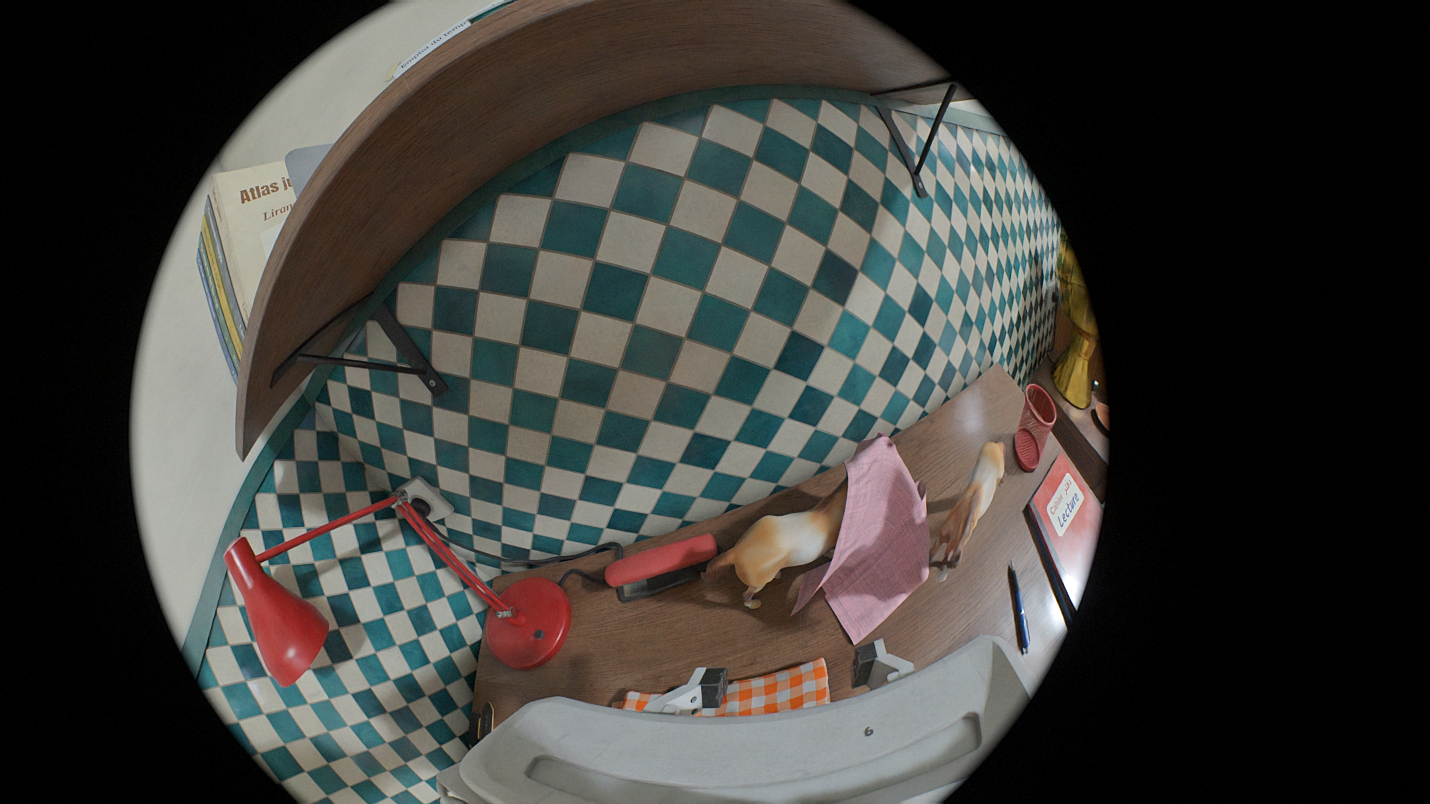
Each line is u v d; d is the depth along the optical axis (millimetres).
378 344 322
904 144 114
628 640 391
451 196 196
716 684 114
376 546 422
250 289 86
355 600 334
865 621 243
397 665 334
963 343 276
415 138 71
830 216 229
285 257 62
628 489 455
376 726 205
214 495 121
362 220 110
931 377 324
